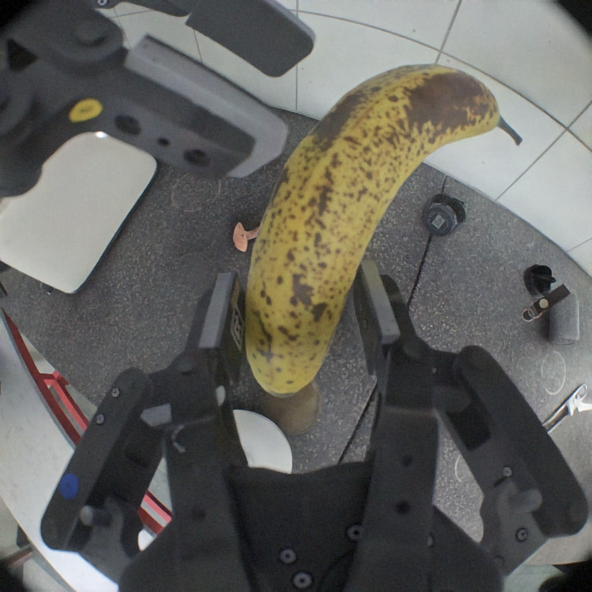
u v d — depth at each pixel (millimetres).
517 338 339
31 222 220
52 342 337
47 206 233
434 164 412
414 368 64
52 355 332
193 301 354
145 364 333
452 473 293
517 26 142
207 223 384
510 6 126
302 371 99
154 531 361
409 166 84
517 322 345
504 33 160
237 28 57
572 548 218
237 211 388
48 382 858
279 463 230
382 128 75
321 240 82
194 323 90
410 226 383
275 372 98
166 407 70
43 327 343
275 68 72
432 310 351
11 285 362
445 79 74
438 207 341
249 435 233
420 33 219
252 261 96
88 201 290
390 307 82
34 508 330
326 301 90
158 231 382
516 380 323
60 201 247
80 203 278
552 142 239
